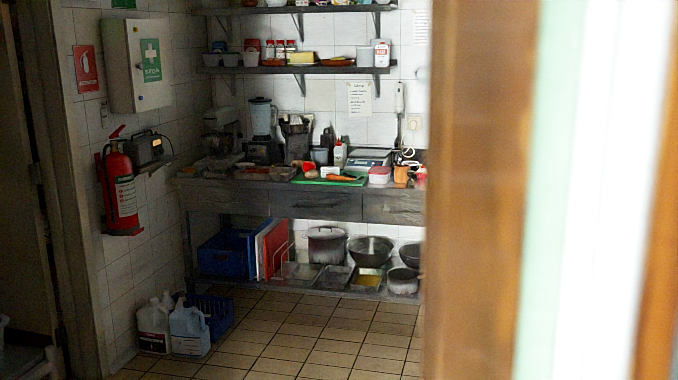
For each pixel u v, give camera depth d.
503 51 0.395
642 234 0.413
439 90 0.426
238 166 3.530
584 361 0.456
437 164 0.440
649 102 0.395
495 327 0.448
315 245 3.672
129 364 3.033
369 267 3.632
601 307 0.439
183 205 3.431
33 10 2.434
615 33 0.390
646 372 0.425
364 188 3.104
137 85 2.823
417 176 3.263
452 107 0.413
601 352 0.448
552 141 0.417
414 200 3.062
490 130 0.411
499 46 0.395
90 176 2.736
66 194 2.636
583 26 0.393
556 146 0.417
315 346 3.180
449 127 0.418
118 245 2.975
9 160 2.607
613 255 0.427
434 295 0.468
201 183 3.336
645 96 0.395
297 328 3.376
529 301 0.452
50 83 2.505
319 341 3.231
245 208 3.318
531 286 0.448
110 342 2.951
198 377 2.910
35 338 2.848
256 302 3.708
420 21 3.436
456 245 0.439
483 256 0.436
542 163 0.423
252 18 3.680
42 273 2.720
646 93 0.394
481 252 0.436
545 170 0.423
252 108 3.560
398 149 3.465
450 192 0.430
